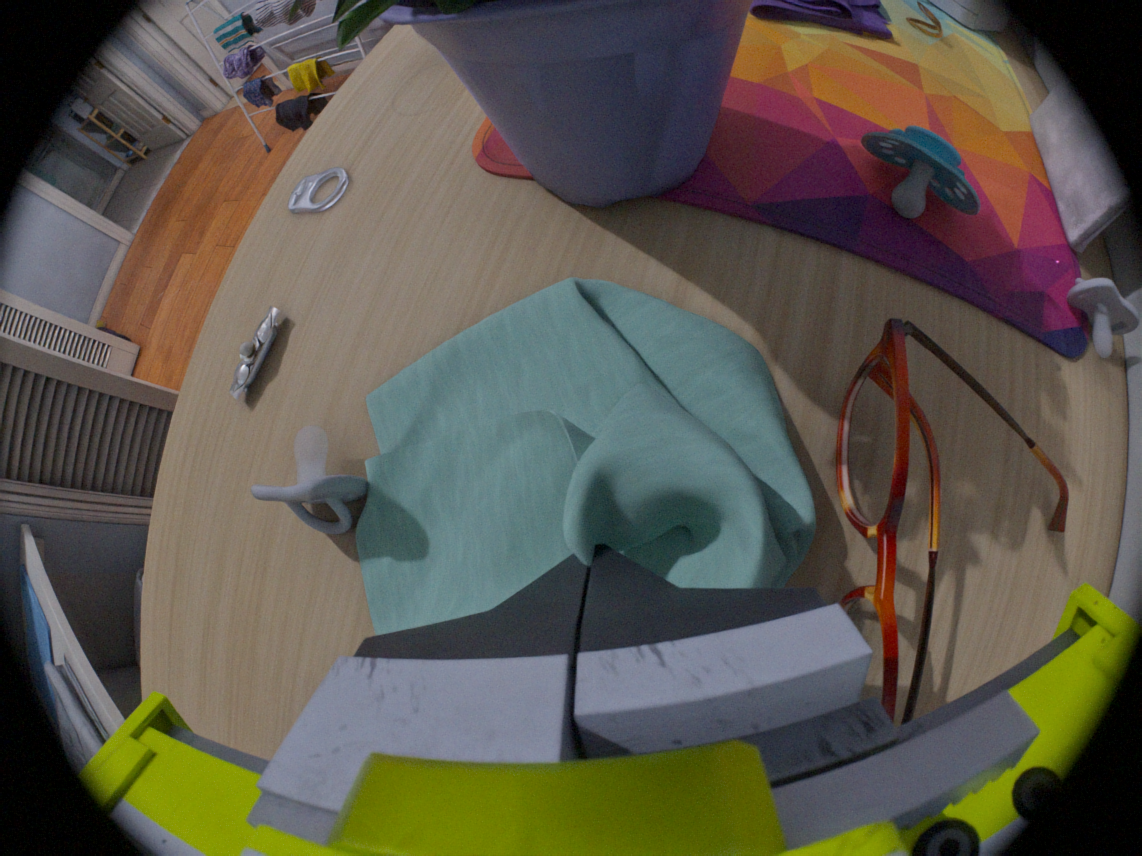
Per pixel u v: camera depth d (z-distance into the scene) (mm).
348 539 166
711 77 102
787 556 126
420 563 156
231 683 166
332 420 177
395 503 158
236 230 1541
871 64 160
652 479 104
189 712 169
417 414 166
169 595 184
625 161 134
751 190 158
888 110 153
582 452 121
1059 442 115
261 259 209
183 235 1682
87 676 259
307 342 188
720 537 113
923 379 135
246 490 181
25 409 428
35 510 401
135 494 770
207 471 190
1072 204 108
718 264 158
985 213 135
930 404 133
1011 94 139
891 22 163
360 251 192
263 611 168
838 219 149
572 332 145
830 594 130
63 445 542
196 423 198
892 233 144
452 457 157
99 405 638
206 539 183
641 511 110
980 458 125
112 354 1416
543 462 135
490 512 141
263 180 1576
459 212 184
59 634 281
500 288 172
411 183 194
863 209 148
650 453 104
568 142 124
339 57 1524
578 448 121
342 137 217
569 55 83
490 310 171
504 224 178
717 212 162
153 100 1553
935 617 119
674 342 143
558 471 133
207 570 180
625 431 108
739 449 131
